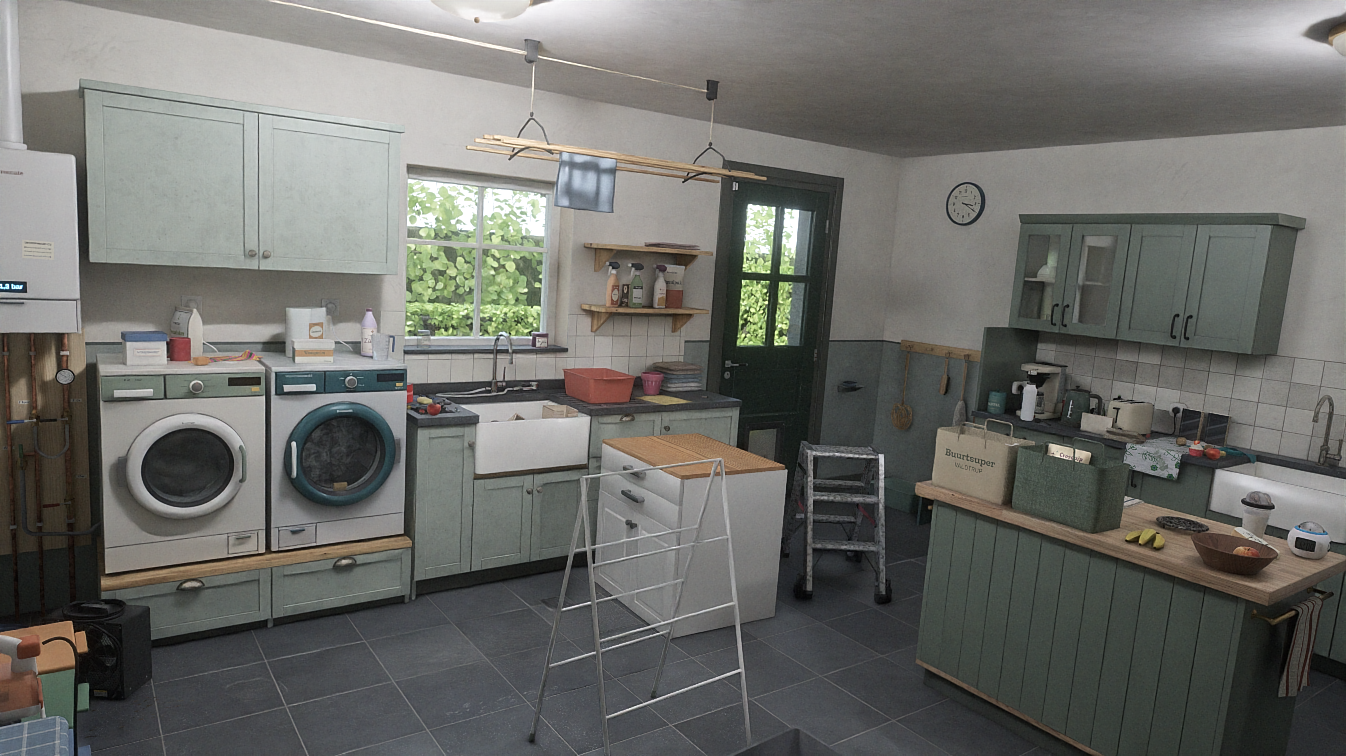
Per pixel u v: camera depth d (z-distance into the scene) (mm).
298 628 3767
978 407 5397
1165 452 4445
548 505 4497
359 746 2921
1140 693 2859
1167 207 4986
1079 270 5419
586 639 3844
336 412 3782
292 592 3779
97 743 2841
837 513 6096
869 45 3370
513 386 4927
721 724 3211
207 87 3836
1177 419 4965
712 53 3666
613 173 3962
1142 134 4907
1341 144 4298
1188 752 2739
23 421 3502
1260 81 3530
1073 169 5446
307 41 3943
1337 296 4329
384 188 4021
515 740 3018
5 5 3229
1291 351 4499
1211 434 4730
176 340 3618
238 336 4066
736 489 3971
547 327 5195
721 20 3158
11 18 3252
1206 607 2683
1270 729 2906
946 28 3071
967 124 4955
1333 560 2854
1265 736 2887
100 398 3306
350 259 3981
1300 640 2714
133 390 3343
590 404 4659
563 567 4685
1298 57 3145
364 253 4014
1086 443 4834
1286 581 2610
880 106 4590
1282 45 3010
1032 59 3420
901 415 6633
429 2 3173
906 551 5359
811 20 3082
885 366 6750
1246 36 2933
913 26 3073
